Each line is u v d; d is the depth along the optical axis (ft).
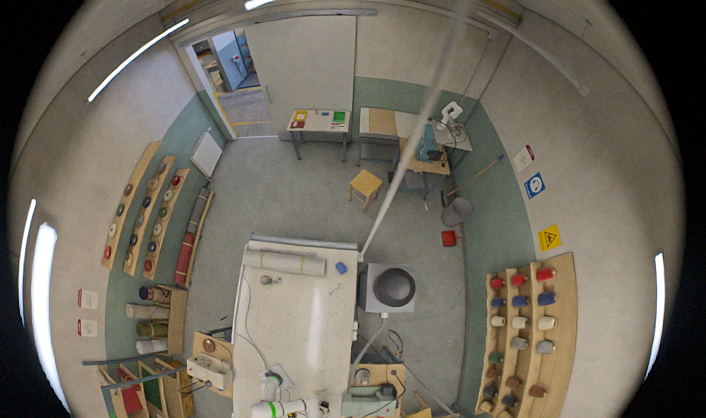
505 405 3.060
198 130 8.501
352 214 9.531
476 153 8.015
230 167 10.638
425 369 6.653
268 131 11.806
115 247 3.633
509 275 4.920
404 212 9.622
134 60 2.950
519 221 5.219
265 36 5.287
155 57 3.908
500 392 3.338
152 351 4.523
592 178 2.240
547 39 2.229
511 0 2.313
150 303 5.629
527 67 3.690
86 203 2.675
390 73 7.026
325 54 6.256
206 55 16.600
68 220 1.875
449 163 10.906
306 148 11.160
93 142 2.569
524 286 4.499
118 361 2.715
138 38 2.492
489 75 5.856
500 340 4.873
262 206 9.625
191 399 5.146
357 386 4.464
